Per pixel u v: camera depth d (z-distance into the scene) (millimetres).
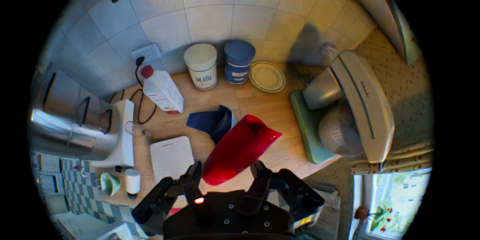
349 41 343
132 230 861
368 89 167
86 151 179
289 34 372
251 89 501
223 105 458
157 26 247
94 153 214
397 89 180
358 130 223
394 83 192
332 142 303
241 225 51
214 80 457
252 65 518
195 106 461
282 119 476
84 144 167
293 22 309
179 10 222
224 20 296
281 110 487
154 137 414
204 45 353
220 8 249
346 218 513
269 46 441
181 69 483
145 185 359
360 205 436
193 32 318
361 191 470
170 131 426
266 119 470
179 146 398
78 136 142
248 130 102
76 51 116
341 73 245
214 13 263
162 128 426
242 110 471
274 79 523
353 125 255
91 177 951
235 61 356
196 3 215
